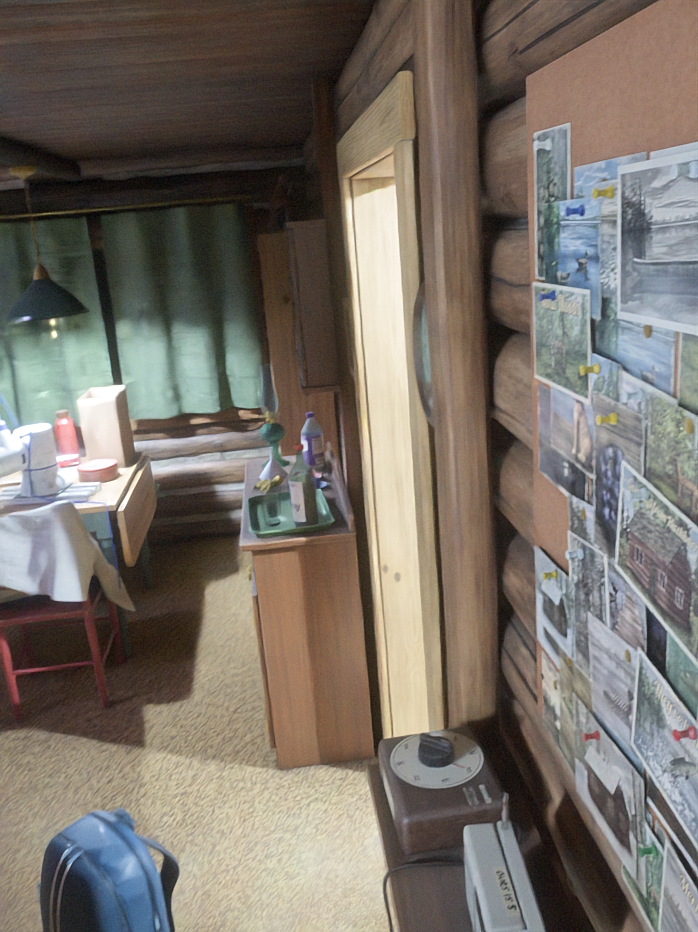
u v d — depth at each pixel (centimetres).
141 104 283.0
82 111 286.7
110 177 458.7
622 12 63.6
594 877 89.9
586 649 73.3
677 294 50.0
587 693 75.2
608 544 65.3
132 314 465.8
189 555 495.5
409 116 130.2
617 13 64.3
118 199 458.8
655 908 63.9
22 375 462.2
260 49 213.1
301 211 471.0
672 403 52.4
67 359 462.3
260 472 344.0
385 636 267.6
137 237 447.9
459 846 98.2
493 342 111.6
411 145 132.2
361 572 309.1
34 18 166.1
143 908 191.7
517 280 91.8
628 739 65.4
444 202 98.3
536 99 72.6
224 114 323.9
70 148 390.6
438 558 159.2
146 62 216.8
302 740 289.3
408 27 139.1
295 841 257.1
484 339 103.5
